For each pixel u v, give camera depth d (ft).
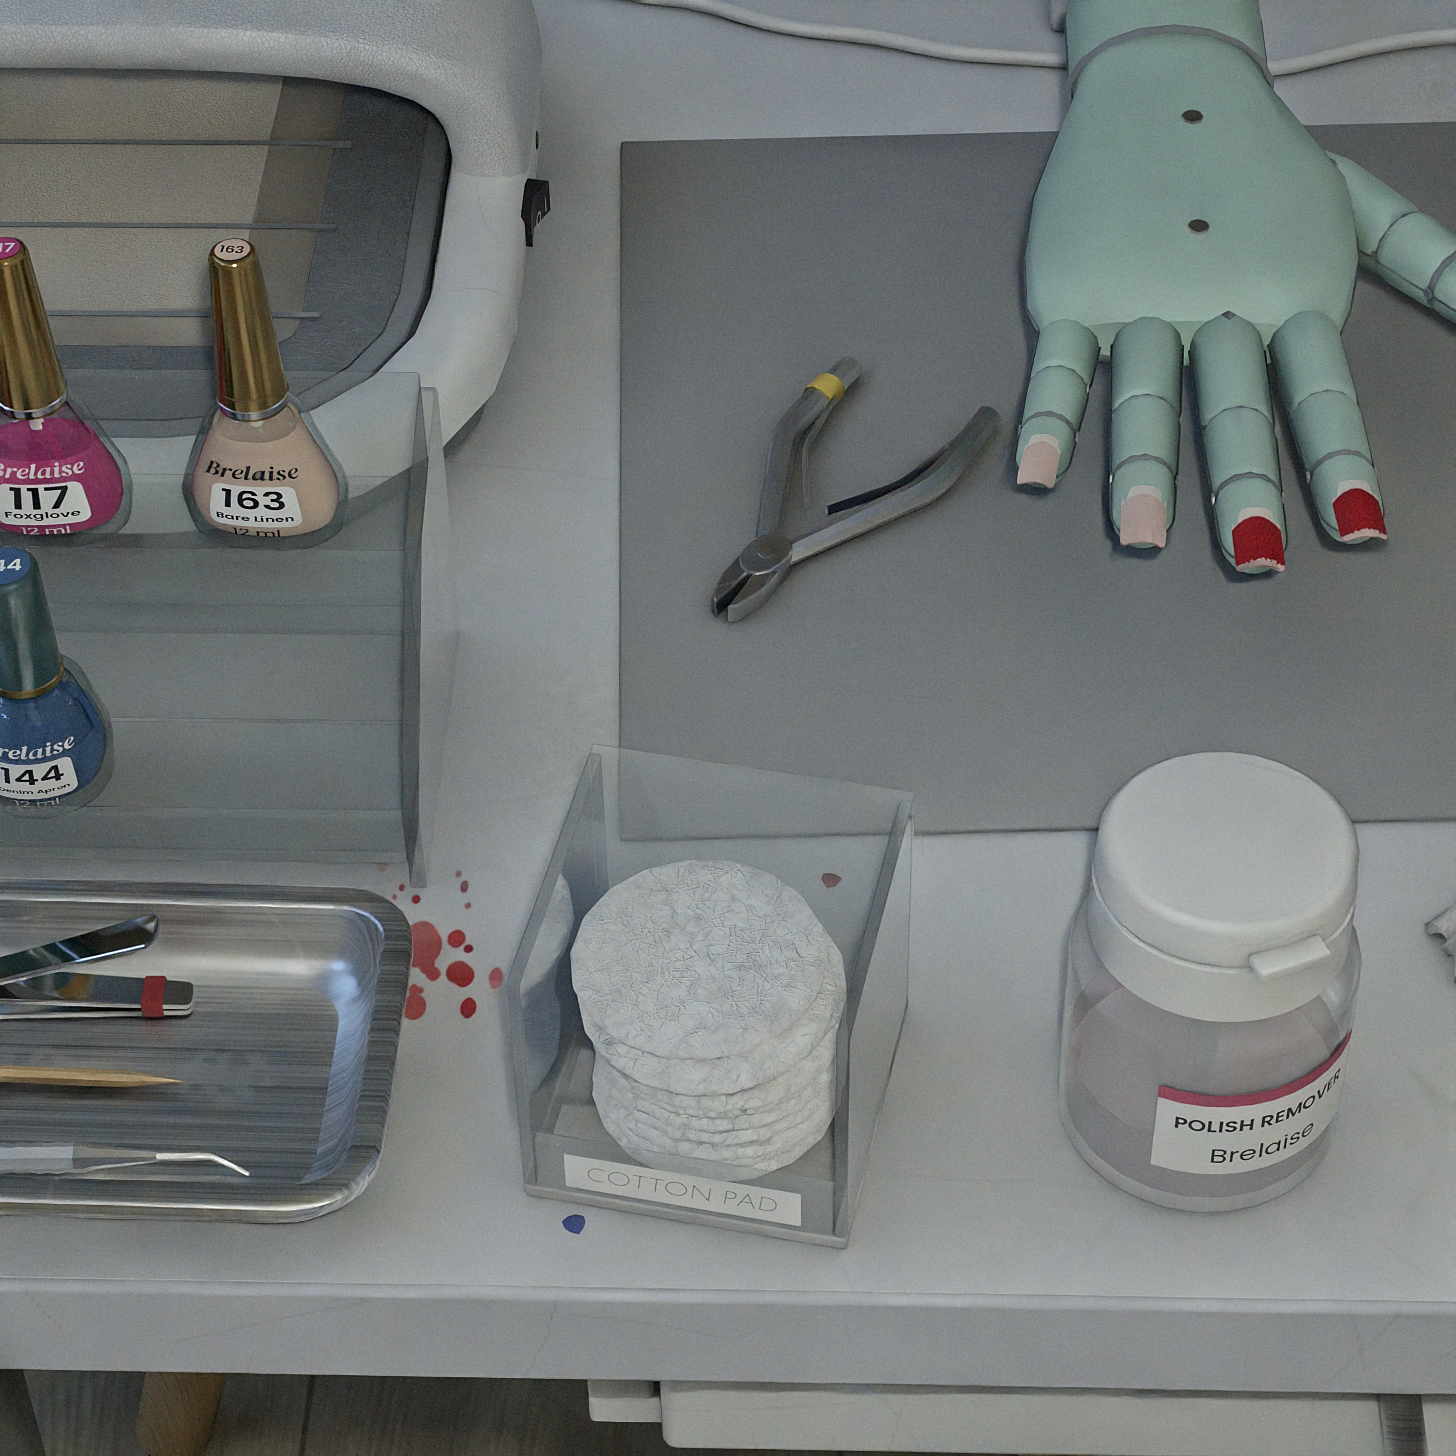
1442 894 2.715
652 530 3.026
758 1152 2.480
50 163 3.270
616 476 3.088
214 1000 2.641
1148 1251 2.473
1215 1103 2.402
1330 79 3.514
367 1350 2.506
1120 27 3.100
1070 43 3.162
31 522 2.723
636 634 2.931
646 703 2.871
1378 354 3.186
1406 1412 2.635
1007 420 3.126
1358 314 3.229
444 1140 2.554
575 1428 5.342
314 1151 2.536
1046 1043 2.612
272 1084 2.582
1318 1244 2.475
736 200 3.370
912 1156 2.537
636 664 2.905
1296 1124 2.442
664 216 3.353
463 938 2.694
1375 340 3.201
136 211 3.214
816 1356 2.494
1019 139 3.436
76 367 3.054
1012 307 3.244
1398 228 2.968
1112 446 2.815
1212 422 2.812
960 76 3.527
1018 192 3.373
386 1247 2.485
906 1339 2.476
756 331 3.223
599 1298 2.457
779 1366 2.504
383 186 3.240
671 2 3.616
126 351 3.069
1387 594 2.953
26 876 2.750
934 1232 2.488
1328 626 2.926
